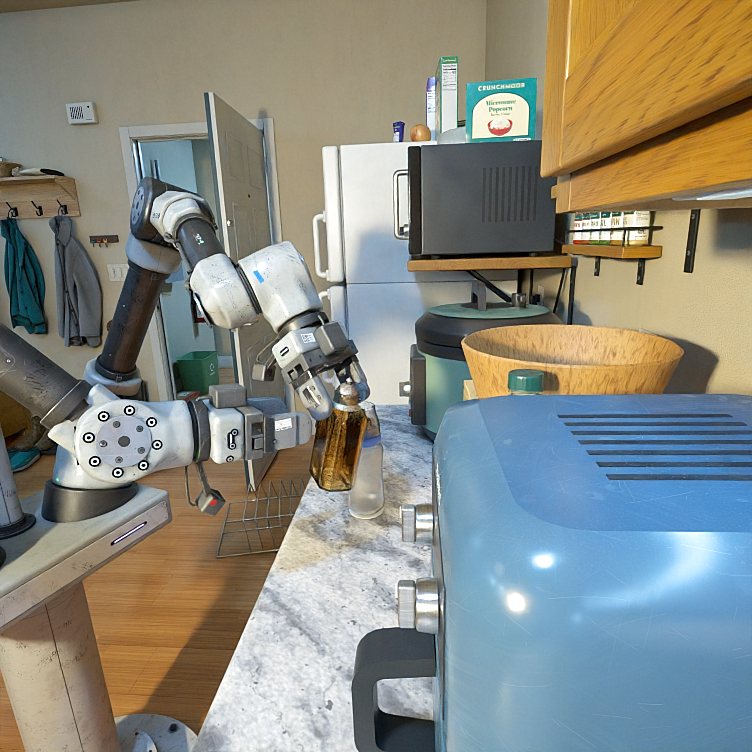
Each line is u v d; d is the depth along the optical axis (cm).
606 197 30.9
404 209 187.2
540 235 126.4
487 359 61.1
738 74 15.0
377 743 37.7
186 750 132.0
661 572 20.2
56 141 320.3
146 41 300.5
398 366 203.7
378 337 201.1
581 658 19.8
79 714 102.4
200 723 144.5
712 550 20.9
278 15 291.3
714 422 33.8
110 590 202.5
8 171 312.9
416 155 123.6
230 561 219.0
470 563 23.0
